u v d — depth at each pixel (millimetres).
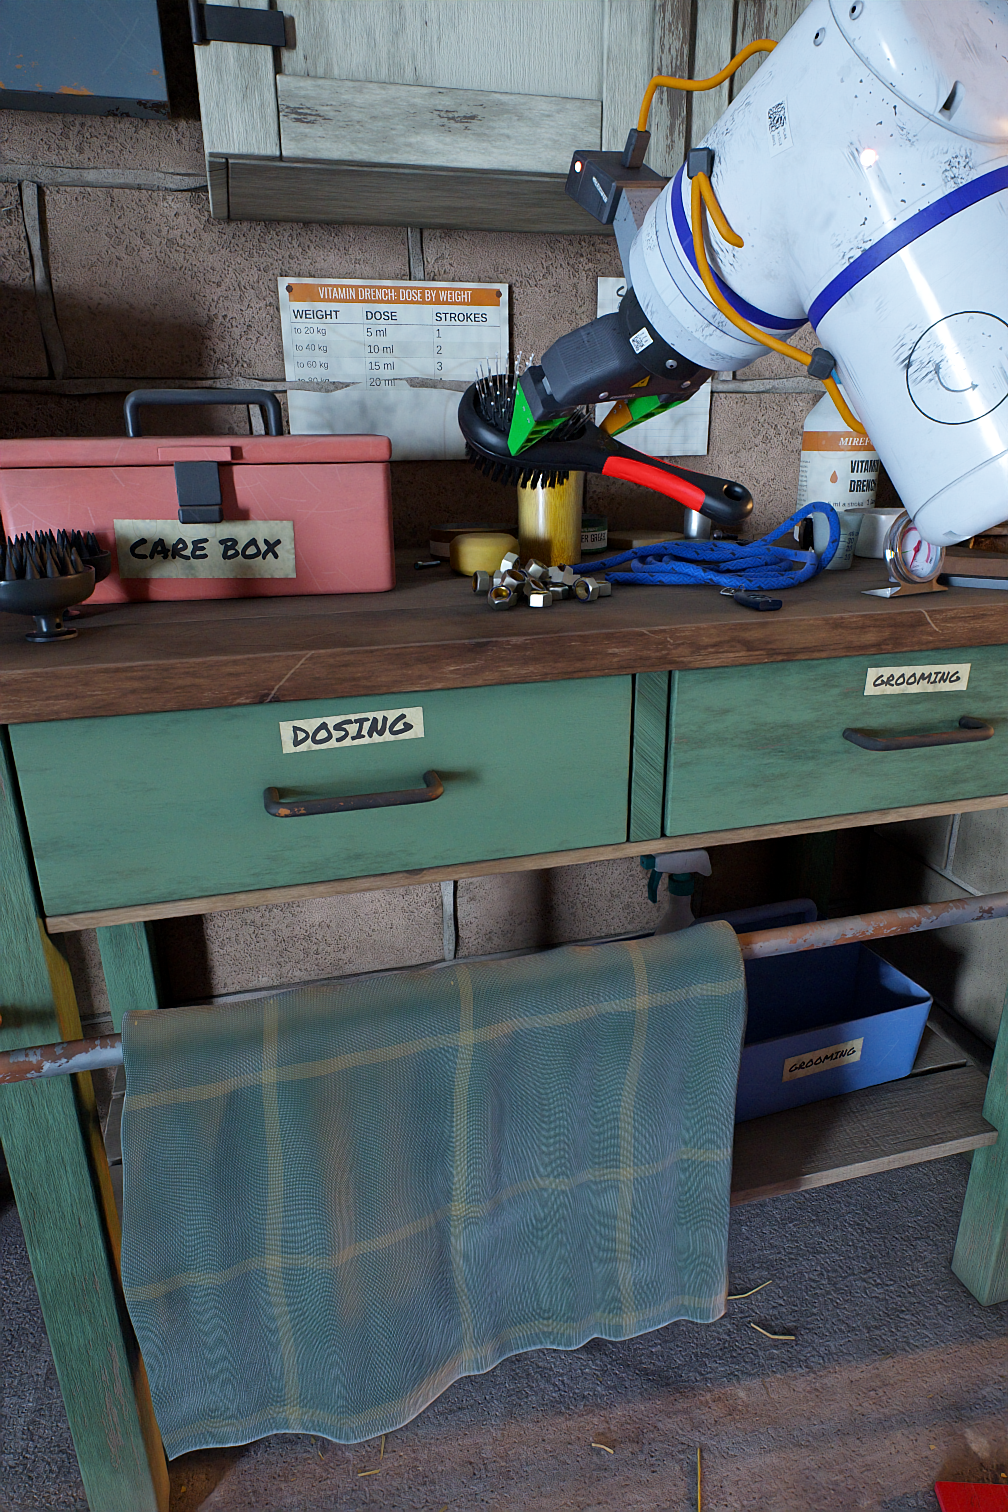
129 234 1017
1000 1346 1108
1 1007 698
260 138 791
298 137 798
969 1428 1019
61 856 672
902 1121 1116
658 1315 868
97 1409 842
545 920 1445
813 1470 979
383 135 815
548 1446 1005
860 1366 1086
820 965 1248
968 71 363
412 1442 1010
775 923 1376
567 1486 967
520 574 813
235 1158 694
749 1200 1025
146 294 1040
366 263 1087
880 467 1348
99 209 1003
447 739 722
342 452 824
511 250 1125
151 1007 1243
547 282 1148
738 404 1261
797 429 1295
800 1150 1073
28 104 938
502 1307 840
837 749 823
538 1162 787
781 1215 1294
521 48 827
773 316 464
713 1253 849
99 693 625
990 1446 1000
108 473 794
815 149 389
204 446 793
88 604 833
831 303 413
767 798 820
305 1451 1002
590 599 809
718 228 430
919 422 402
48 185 983
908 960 1466
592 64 846
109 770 662
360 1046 695
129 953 1211
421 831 742
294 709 683
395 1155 729
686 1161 821
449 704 713
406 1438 1014
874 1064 1155
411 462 1173
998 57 376
